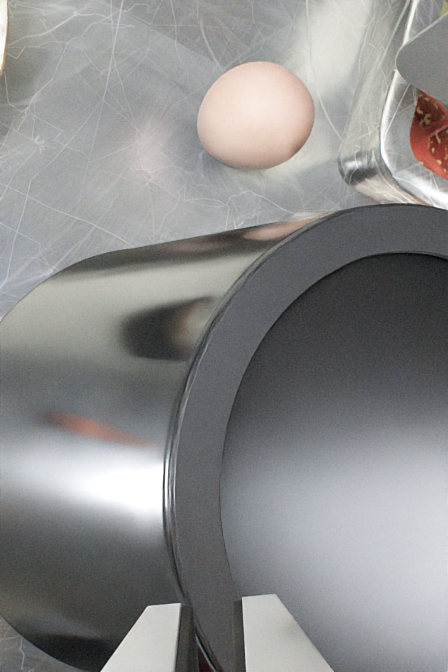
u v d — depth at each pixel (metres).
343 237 0.281
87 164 0.424
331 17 0.489
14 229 0.408
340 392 0.289
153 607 0.192
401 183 0.421
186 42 0.450
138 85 0.438
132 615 0.281
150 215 0.437
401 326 0.301
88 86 0.427
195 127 0.450
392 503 0.295
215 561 0.256
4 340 0.381
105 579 0.287
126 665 0.165
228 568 0.258
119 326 0.305
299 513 0.280
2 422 0.348
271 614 0.182
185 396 0.255
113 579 0.283
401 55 0.358
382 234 0.288
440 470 0.305
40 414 0.323
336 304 0.290
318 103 0.483
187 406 0.255
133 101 0.436
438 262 0.309
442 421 0.306
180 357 0.264
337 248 0.280
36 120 0.415
